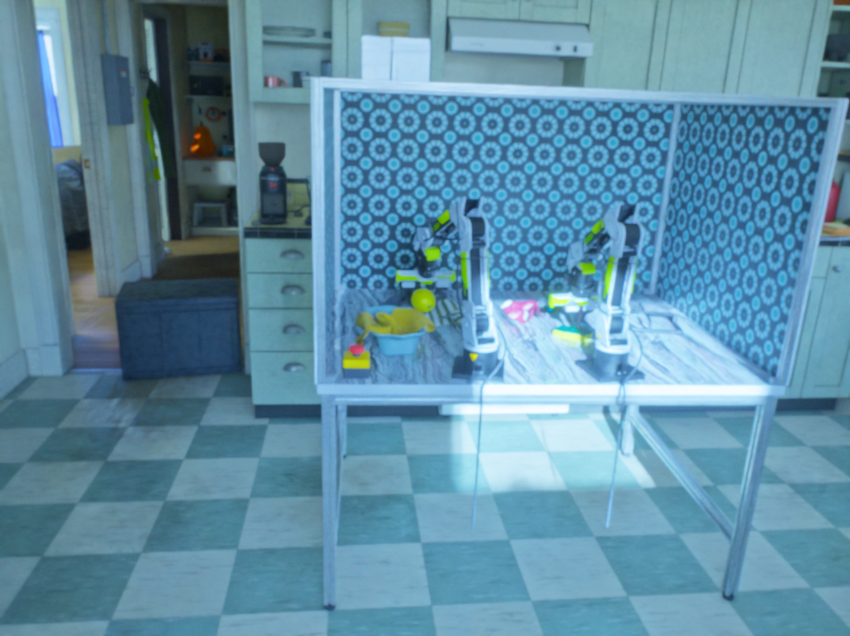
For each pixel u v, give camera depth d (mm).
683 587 2172
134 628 1922
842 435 3244
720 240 2255
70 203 5996
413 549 2305
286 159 3382
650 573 2231
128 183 5226
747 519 2036
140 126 5192
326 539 1941
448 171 2582
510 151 2577
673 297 2597
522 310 2360
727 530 2108
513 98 2520
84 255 6155
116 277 4926
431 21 2951
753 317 2056
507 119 2541
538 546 2345
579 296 2105
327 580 1983
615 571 2234
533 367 1956
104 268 4880
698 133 2414
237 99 3264
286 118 3324
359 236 2630
